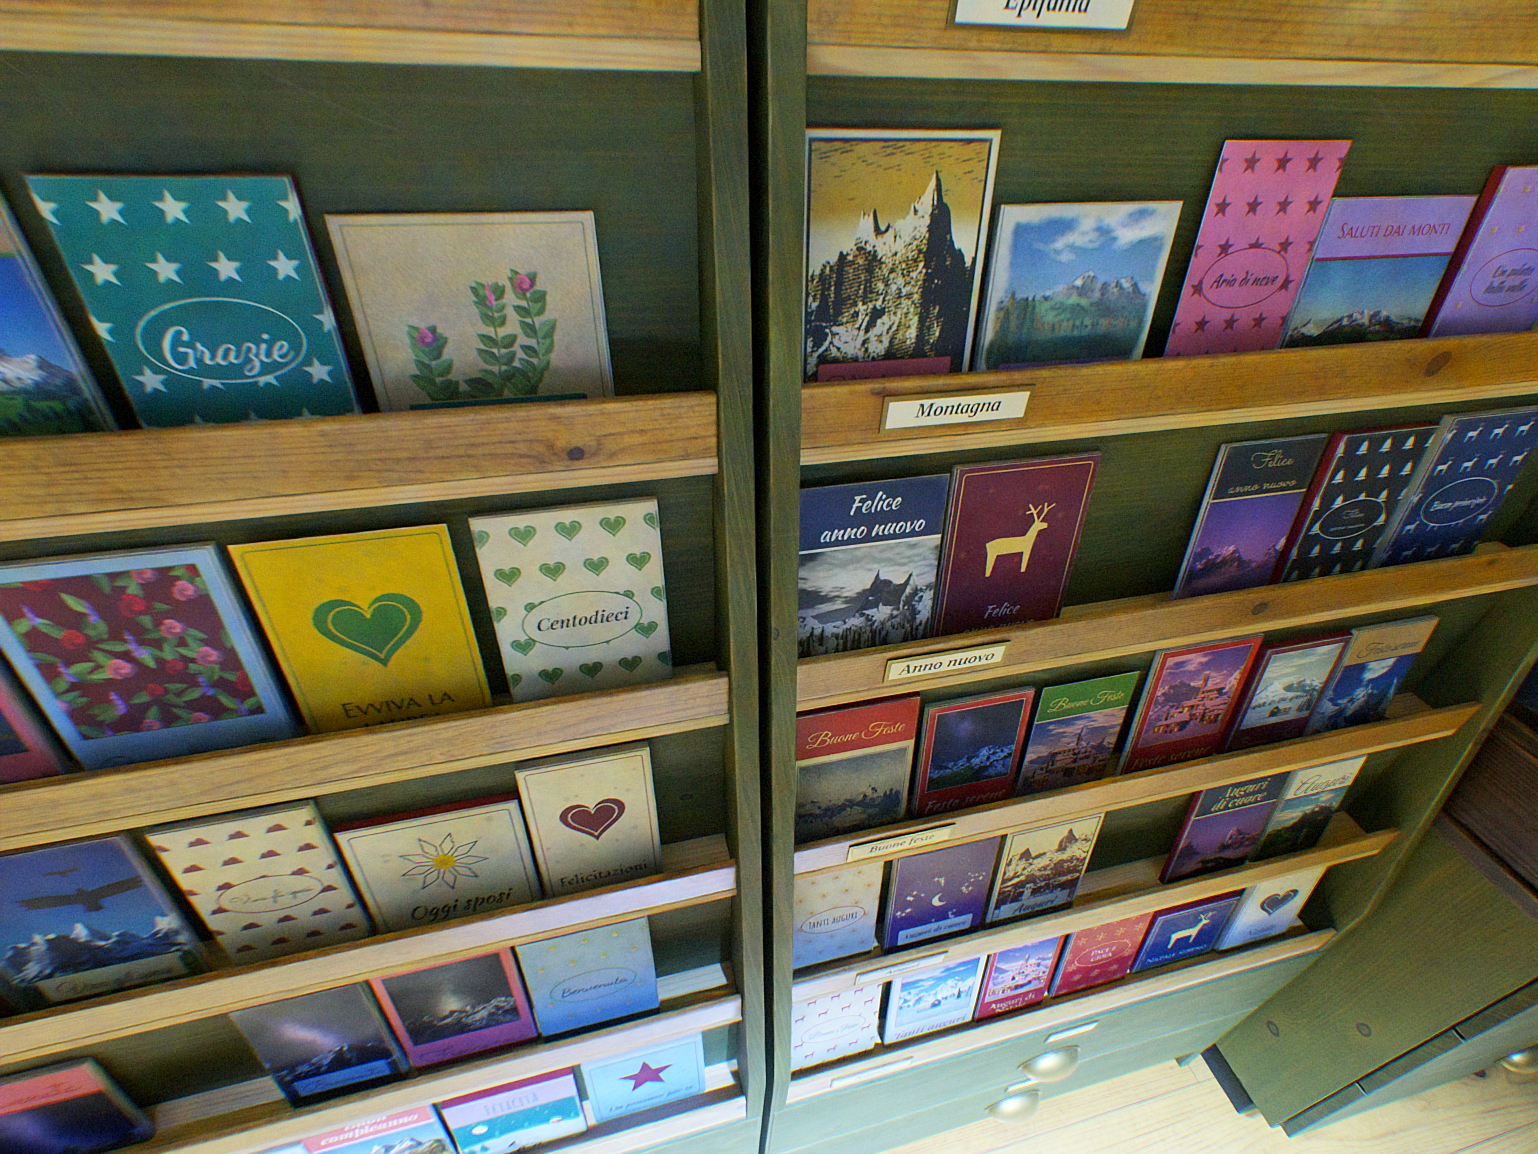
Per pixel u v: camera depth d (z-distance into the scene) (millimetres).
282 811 513
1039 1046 984
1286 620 658
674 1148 853
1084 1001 927
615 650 518
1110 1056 1142
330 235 363
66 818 448
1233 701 734
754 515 451
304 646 455
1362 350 518
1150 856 909
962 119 407
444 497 413
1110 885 880
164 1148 619
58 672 424
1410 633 756
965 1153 1249
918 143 402
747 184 361
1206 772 739
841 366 455
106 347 359
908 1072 905
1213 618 626
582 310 408
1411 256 530
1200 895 875
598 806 584
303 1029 626
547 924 605
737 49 333
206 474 372
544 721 500
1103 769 747
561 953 657
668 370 458
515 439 401
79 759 454
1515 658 770
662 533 493
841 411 442
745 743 542
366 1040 654
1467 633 809
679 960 762
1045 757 711
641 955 688
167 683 444
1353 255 517
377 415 378
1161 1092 1332
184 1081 662
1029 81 404
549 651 504
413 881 579
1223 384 505
